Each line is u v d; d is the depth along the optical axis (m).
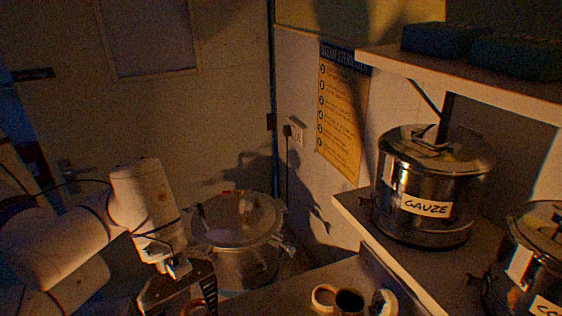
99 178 1.458
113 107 1.358
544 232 0.381
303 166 1.458
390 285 0.968
